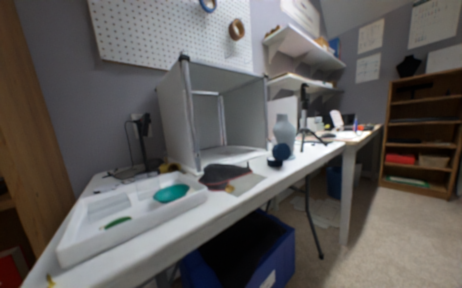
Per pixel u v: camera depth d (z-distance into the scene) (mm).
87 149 556
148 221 212
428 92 1430
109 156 600
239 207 275
